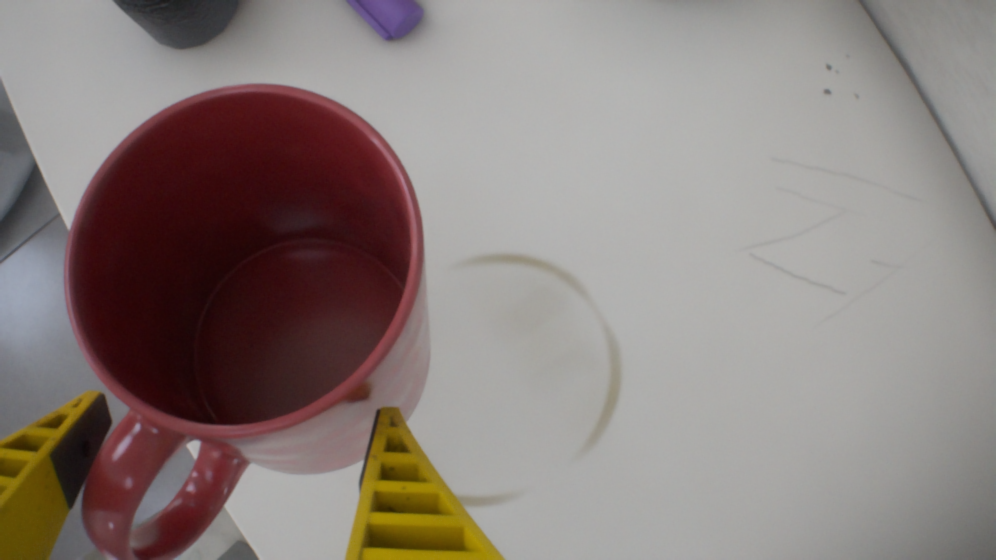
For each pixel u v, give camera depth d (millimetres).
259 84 174
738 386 348
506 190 350
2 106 1174
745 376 349
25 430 159
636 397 347
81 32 350
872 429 349
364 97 351
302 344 251
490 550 133
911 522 347
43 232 1201
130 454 159
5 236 1199
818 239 352
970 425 350
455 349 347
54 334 1194
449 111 351
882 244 352
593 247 350
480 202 350
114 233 179
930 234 353
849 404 349
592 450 346
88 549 1180
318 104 174
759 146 353
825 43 356
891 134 355
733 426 348
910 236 353
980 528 348
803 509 347
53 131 348
